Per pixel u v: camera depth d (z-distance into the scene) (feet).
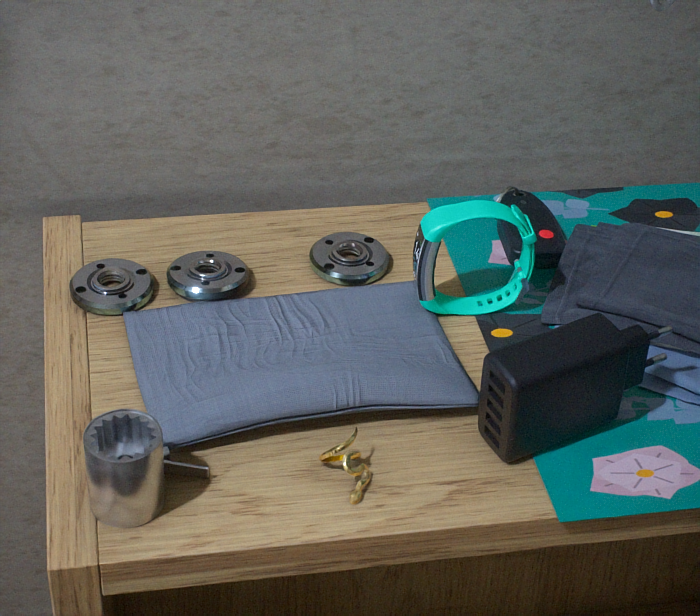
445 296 2.405
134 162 2.592
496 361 2.010
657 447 2.140
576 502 2.034
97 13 2.387
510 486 2.057
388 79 2.580
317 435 2.124
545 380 1.997
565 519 2.005
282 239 2.542
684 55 2.670
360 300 2.384
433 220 2.270
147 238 2.521
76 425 2.113
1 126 2.492
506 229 2.523
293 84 2.549
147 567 1.916
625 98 2.709
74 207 2.631
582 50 2.619
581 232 2.578
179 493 2.009
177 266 2.411
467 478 2.066
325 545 1.956
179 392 2.132
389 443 2.118
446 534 1.991
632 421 2.185
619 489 2.061
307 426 2.139
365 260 2.466
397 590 3.392
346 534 1.962
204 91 2.524
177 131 2.567
